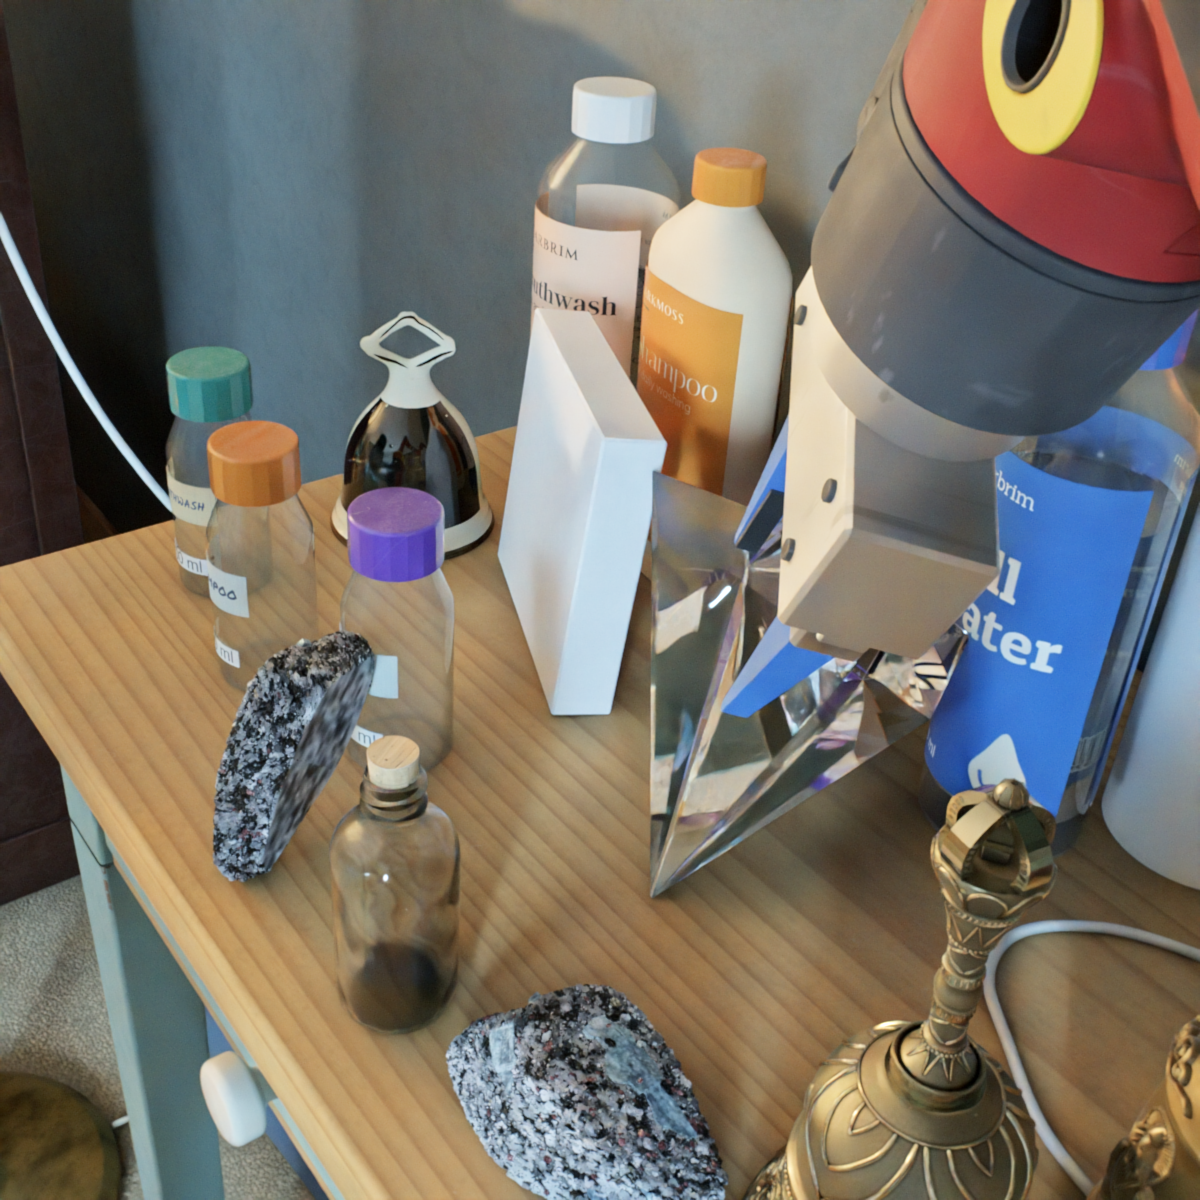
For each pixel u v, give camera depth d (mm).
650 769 582
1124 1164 364
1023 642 496
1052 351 302
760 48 766
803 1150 375
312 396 1354
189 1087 829
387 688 545
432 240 1096
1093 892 537
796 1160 381
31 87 1764
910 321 311
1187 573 508
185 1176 865
